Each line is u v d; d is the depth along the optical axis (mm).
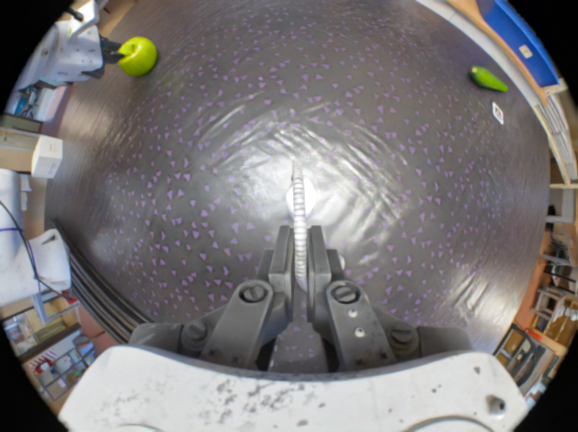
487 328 275
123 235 296
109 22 510
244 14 246
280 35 250
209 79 264
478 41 226
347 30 241
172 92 268
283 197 275
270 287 56
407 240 270
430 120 251
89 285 274
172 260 292
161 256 293
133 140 279
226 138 271
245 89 263
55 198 311
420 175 261
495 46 184
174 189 282
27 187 425
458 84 235
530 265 252
